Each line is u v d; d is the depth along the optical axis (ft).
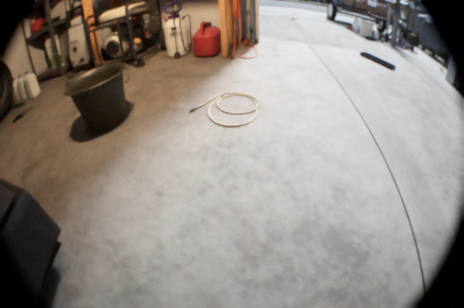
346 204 1.827
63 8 5.263
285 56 5.028
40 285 0.912
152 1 5.436
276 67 4.401
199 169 2.277
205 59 4.968
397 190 1.853
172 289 1.353
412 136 2.536
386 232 1.523
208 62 4.776
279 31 7.706
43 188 2.081
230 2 5.104
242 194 2.014
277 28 8.267
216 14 5.677
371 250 1.430
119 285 1.336
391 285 1.133
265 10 15.558
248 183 2.109
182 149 2.526
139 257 1.545
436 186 1.774
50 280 1.224
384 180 1.982
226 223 1.791
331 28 9.664
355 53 5.826
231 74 4.137
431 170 1.981
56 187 2.102
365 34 8.999
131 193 2.056
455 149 2.226
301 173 2.164
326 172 2.149
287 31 7.784
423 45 10.114
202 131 2.766
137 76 4.504
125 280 1.376
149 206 1.938
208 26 4.867
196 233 1.727
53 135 2.997
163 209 1.913
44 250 1.072
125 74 4.736
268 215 1.827
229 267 1.492
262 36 6.858
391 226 1.556
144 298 1.278
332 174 2.122
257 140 2.586
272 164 2.283
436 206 1.571
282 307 1.214
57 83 5.406
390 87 3.888
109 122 2.863
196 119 2.980
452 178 1.800
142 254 1.567
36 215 1.073
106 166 2.361
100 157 2.488
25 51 5.034
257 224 1.768
